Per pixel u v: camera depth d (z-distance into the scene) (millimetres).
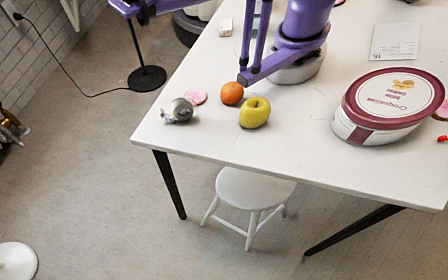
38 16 1588
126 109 1665
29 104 1818
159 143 705
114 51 1789
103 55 1798
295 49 591
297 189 1362
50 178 1650
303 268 1271
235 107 688
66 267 1494
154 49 1732
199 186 1461
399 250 1215
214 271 1343
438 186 560
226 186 955
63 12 1688
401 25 655
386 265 1211
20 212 1633
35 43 1655
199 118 700
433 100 525
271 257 1309
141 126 727
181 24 1552
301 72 636
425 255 1192
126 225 1487
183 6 402
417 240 1211
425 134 589
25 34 1584
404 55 637
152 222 1463
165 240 1426
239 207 931
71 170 1635
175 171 1508
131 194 1525
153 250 1426
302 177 616
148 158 1558
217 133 681
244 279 1308
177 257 1394
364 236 1255
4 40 1516
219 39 745
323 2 514
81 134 1683
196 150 680
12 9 1437
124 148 1603
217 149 671
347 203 1302
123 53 1771
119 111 1671
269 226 1345
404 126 536
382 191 578
